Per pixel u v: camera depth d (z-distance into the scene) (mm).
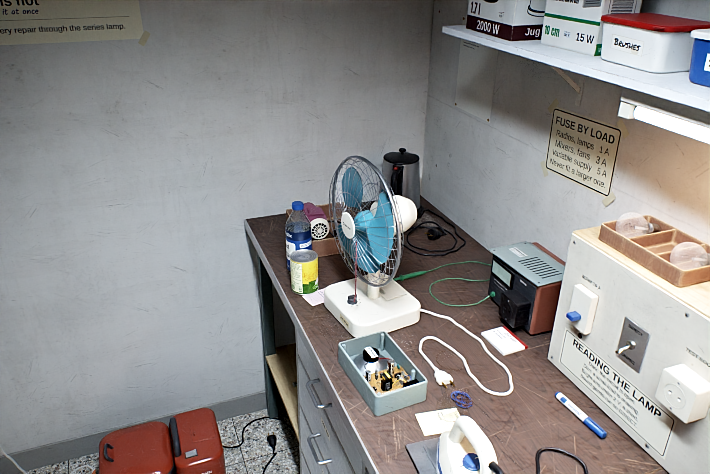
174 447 2007
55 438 2216
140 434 2089
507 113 1740
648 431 1158
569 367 1348
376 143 2179
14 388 2076
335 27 1947
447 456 1065
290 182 2121
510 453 1167
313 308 1600
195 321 2220
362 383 1281
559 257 1619
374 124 2144
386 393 1235
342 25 1953
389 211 1347
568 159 1525
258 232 1997
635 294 1134
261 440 2352
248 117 1968
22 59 1674
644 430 1167
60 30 1677
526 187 1708
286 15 1876
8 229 1849
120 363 2181
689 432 1069
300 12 1888
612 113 1371
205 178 2003
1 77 1675
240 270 2197
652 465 1148
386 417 1247
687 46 1022
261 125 1995
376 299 1555
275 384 2385
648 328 1117
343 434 1425
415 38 2063
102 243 1971
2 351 2005
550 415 1260
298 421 1904
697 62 954
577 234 1266
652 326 1108
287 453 2295
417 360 1412
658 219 1248
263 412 2487
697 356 1027
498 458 1155
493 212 1884
